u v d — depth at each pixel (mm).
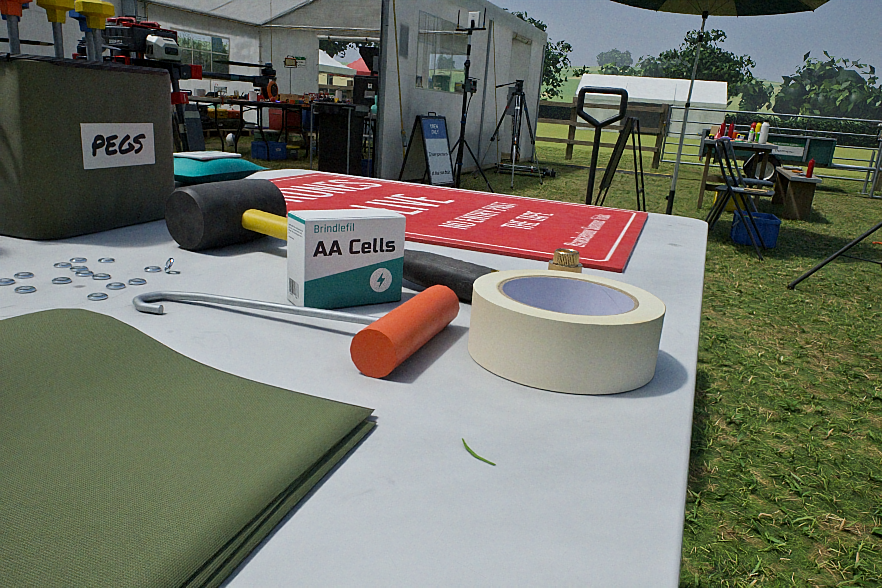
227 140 10249
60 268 488
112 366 291
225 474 233
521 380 344
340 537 214
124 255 538
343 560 204
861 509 1601
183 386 294
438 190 1059
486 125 9229
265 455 247
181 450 246
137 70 621
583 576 205
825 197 9412
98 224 606
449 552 211
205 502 216
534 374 339
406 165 5957
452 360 370
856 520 1553
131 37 2242
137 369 296
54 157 552
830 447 1906
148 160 654
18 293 426
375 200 902
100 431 252
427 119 5824
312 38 12957
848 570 1372
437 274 483
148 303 408
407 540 215
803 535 1479
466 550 213
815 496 1642
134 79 621
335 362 355
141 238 601
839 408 2176
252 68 13348
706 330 2904
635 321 336
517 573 204
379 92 6217
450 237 689
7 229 565
